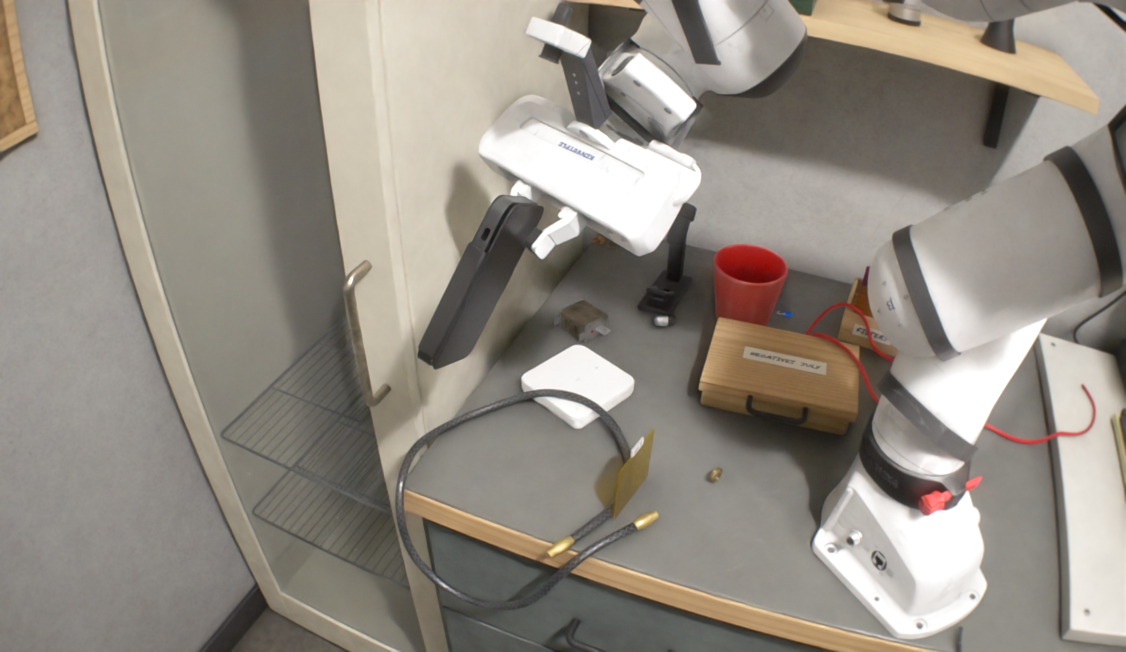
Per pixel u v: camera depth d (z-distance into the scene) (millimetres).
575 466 830
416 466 831
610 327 1045
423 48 696
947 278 469
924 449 602
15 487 919
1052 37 781
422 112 727
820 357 912
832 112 1007
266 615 1604
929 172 983
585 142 622
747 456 836
